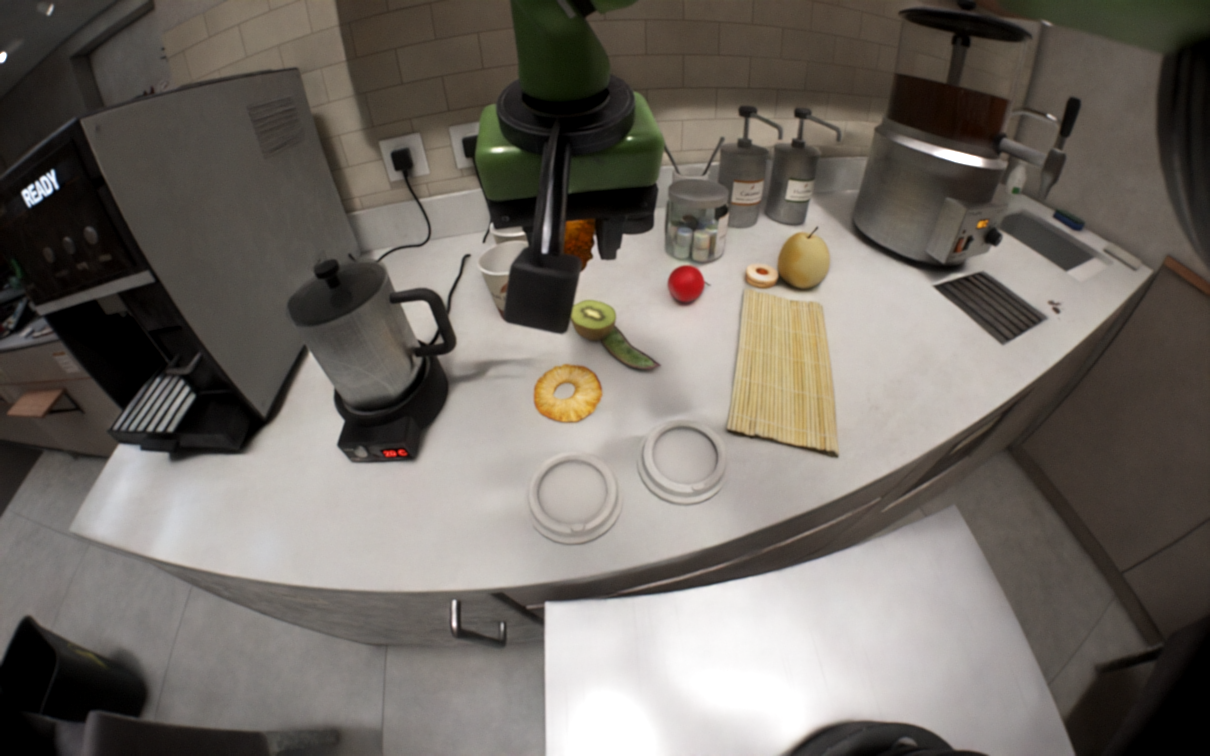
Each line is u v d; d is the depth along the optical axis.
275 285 0.404
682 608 0.277
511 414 0.374
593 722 0.197
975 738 0.098
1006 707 0.105
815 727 0.163
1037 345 0.343
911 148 0.464
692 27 0.593
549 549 0.257
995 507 0.790
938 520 0.286
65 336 0.221
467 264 0.640
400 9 0.497
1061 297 0.413
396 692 0.606
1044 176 0.310
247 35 0.444
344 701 0.556
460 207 0.707
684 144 0.723
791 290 0.515
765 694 0.198
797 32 0.613
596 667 0.238
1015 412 0.493
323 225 0.539
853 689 0.180
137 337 0.339
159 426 0.278
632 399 0.382
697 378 0.398
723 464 0.292
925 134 0.442
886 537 0.290
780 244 0.628
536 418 0.369
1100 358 0.592
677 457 0.309
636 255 0.625
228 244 0.323
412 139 0.622
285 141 0.437
